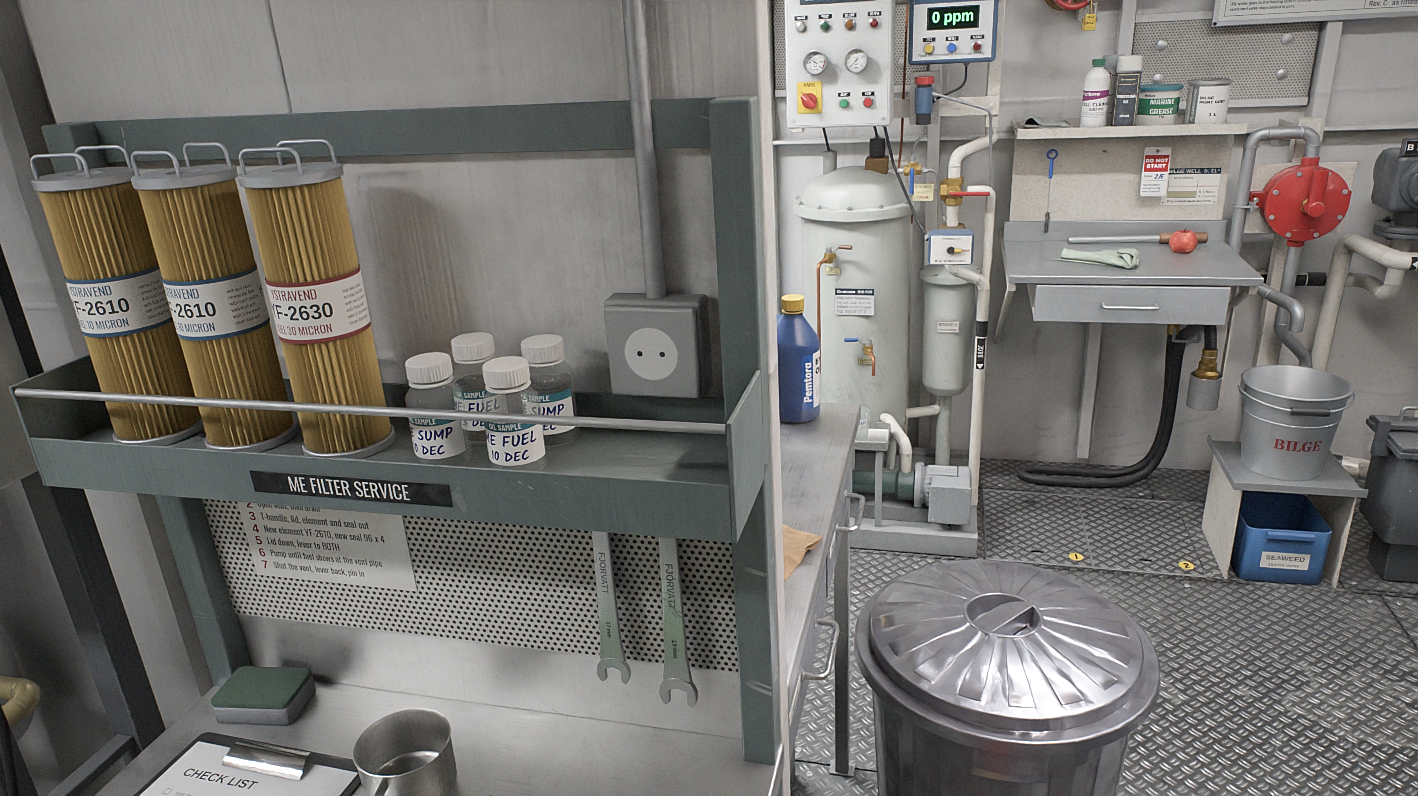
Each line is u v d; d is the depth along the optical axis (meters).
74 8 0.897
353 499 0.830
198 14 0.867
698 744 1.012
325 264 0.807
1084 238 2.805
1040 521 3.042
